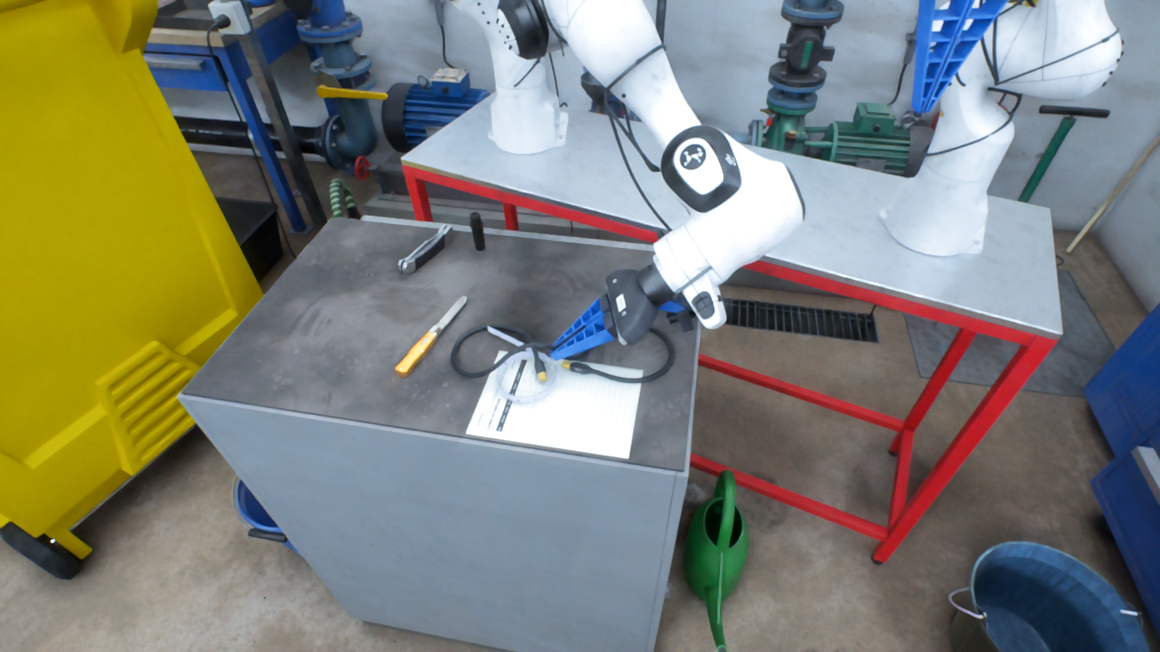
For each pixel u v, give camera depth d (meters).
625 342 0.731
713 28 2.257
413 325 0.905
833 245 1.095
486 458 0.775
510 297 0.949
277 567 1.539
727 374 1.848
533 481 0.794
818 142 2.044
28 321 1.242
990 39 0.855
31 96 1.126
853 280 1.032
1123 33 2.028
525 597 1.095
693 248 0.696
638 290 0.746
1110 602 1.250
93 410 1.420
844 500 1.662
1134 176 2.348
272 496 0.987
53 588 1.503
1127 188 2.379
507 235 1.117
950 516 1.625
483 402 0.798
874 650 1.388
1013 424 1.840
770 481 1.707
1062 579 1.321
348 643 1.408
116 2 1.116
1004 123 0.930
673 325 0.901
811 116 2.419
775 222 0.672
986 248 1.085
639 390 0.811
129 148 1.308
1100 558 1.538
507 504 0.854
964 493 1.674
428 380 0.827
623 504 0.793
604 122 1.453
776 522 1.617
